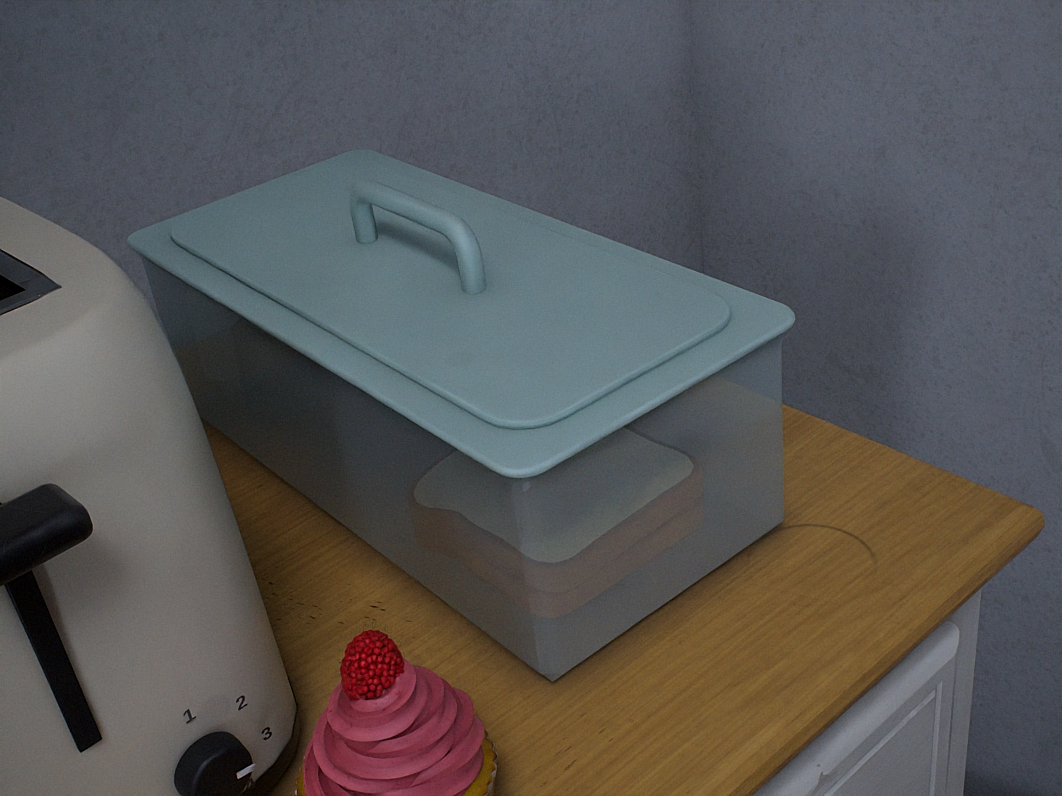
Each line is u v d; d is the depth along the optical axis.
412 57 0.816
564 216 0.956
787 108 0.945
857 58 0.880
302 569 0.553
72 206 0.697
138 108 0.704
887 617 0.488
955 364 0.932
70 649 0.364
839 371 1.023
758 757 0.440
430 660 0.495
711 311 0.487
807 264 0.998
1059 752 1.025
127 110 0.700
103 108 0.691
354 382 0.481
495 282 0.529
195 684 0.400
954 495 0.547
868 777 0.522
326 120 0.788
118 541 0.365
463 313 0.509
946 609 0.501
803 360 1.048
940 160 0.866
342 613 0.525
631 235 1.013
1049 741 1.028
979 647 1.041
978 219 0.864
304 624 0.522
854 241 0.953
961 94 0.832
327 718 0.396
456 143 0.863
